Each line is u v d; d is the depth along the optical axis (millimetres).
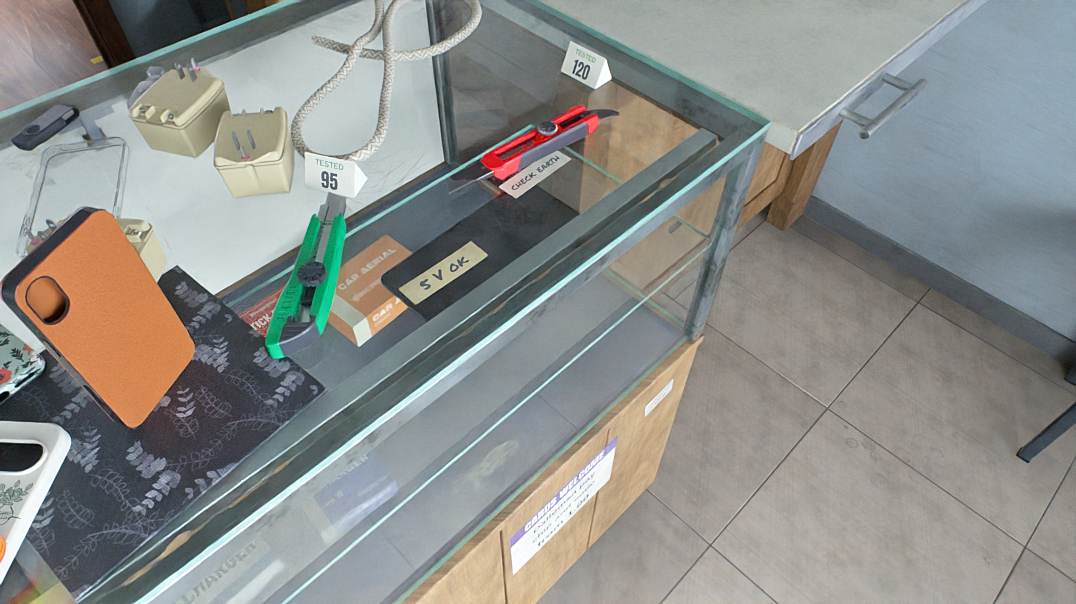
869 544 1409
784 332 1744
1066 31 1334
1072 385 1658
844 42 822
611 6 866
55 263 388
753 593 1345
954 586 1359
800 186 1832
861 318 1776
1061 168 1471
